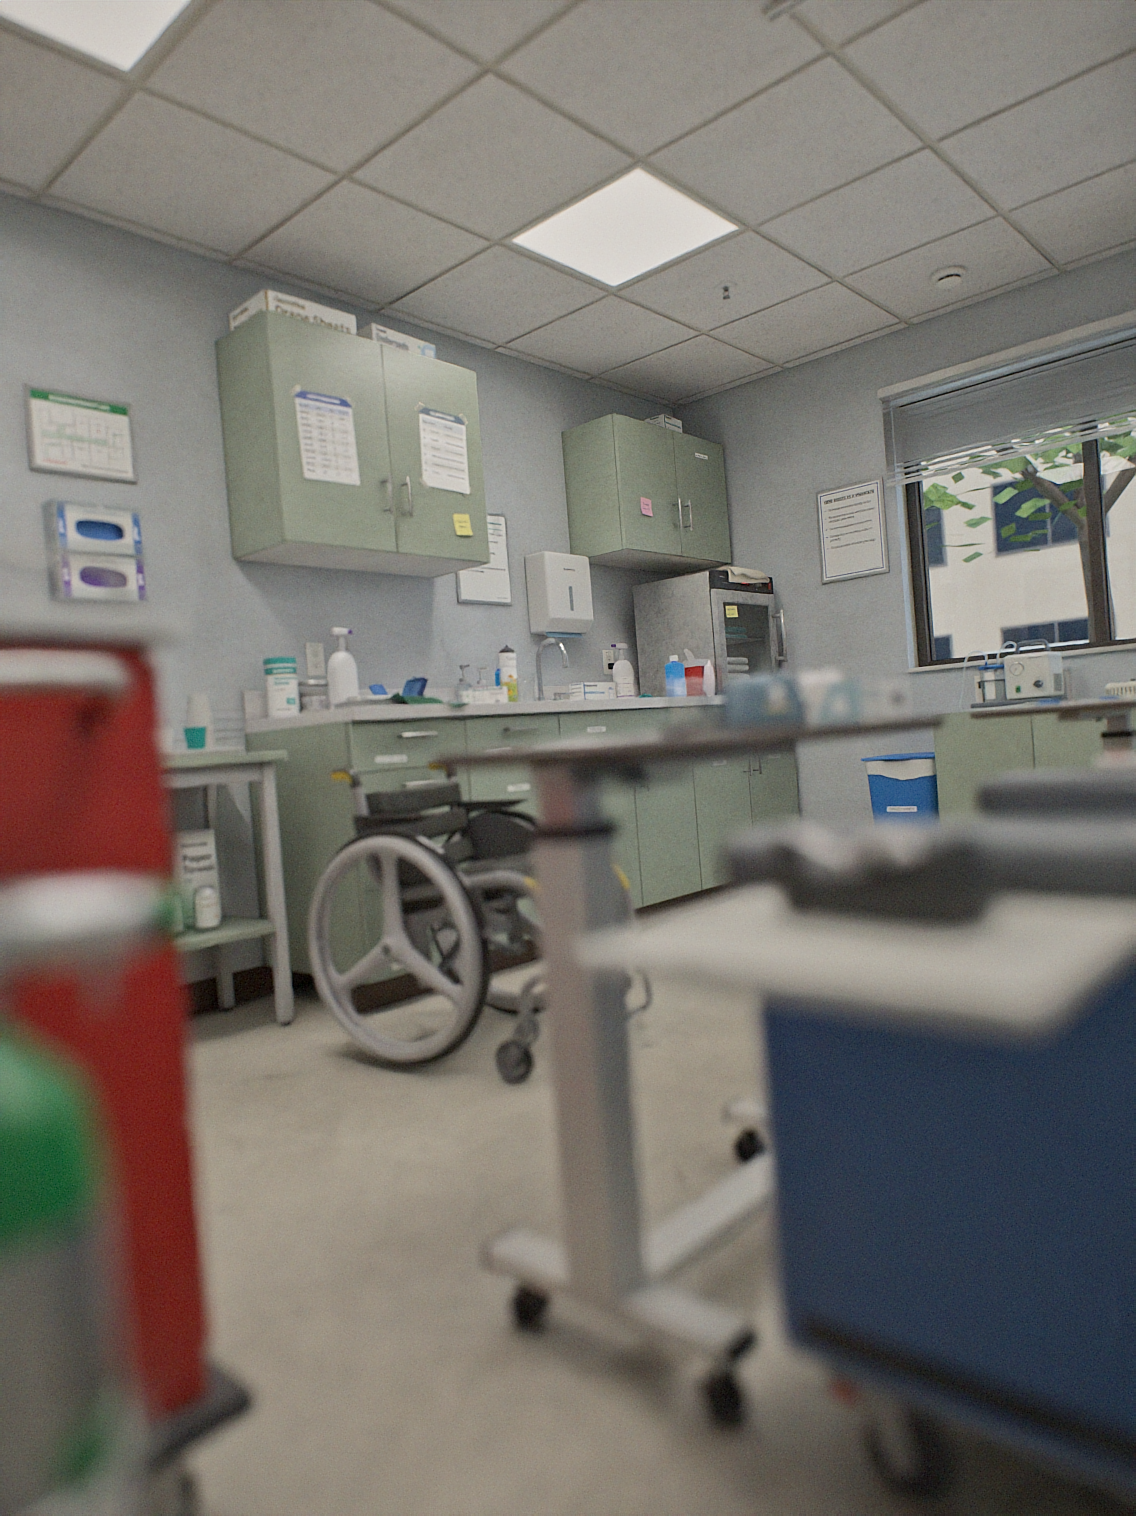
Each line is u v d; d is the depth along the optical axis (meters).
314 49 2.368
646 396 4.973
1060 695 3.906
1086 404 3.865
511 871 2.367
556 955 1.207
